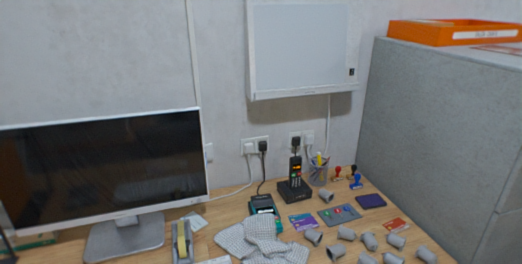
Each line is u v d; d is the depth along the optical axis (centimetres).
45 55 83.6
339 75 108.9
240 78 104.5
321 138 127.3
